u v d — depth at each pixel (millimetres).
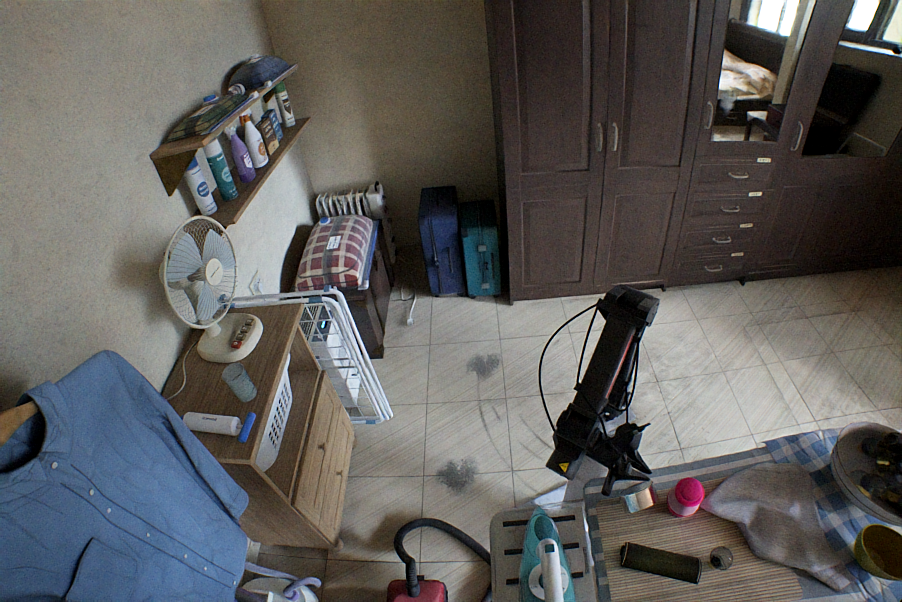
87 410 613
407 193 2887
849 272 2484
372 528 1722
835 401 1799
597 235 2321
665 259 2418
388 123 2574
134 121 1186
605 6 1569
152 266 1280
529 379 2248
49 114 875
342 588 1521
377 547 1653
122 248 1140
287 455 1412
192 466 875
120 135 1126
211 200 1481
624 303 786
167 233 1368
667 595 689
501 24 1645
